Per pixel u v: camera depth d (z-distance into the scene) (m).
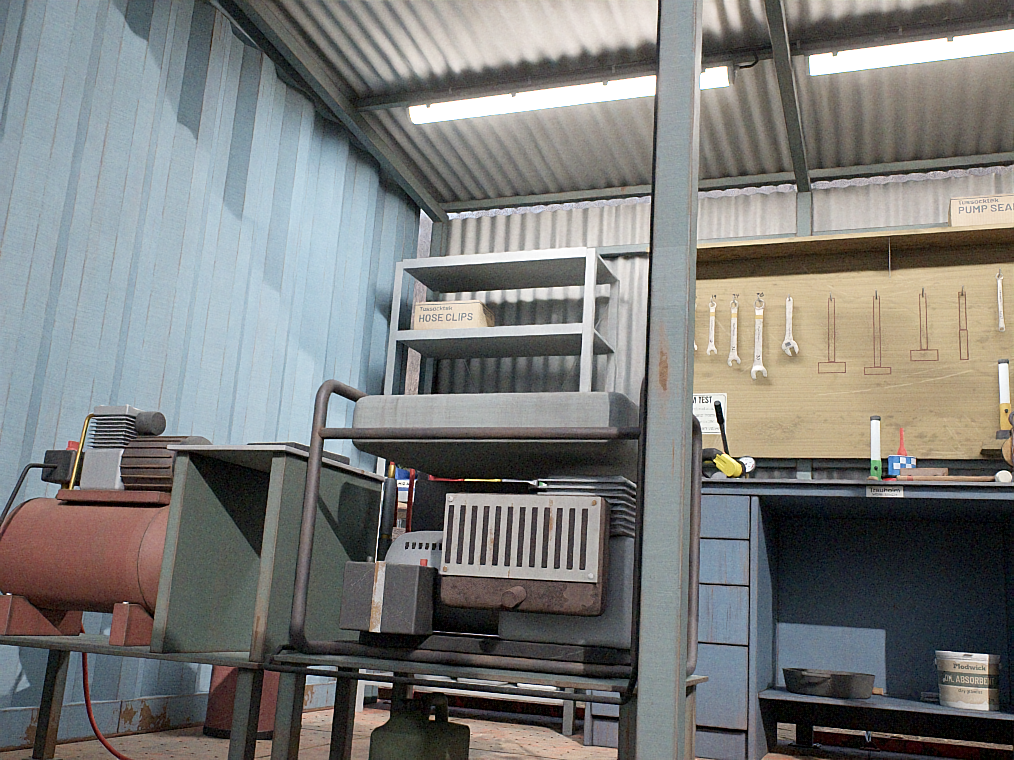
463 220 4.821
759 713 3.256
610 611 1.695
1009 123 3.798
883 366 3.895
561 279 4.371
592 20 3.466
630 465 1.832
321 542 2.024
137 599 2.087
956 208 3.787
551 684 1.571
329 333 4.074
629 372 4.342
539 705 4.243
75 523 2.162
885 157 4.089
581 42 3.584
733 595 3.269
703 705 3.223
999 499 3.068
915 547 3.712
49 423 2.704
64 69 2.732
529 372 4.511
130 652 1.905
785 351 4.000
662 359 1.525
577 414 1.723
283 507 1.899
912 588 3.684
